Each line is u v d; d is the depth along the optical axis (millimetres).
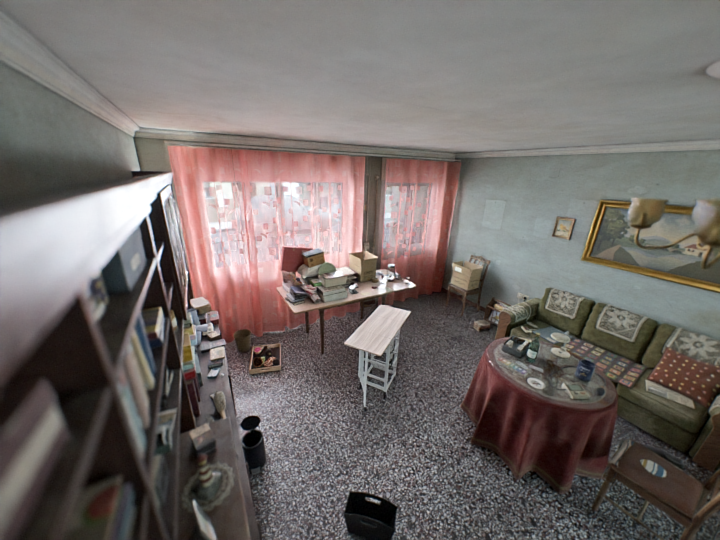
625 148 2974
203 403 1894
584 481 2169
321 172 3633
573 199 3471
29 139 890
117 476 459
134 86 1331
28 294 221
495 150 4130
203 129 2742
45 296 243
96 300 643
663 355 2661
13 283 206
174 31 782
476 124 2076
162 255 1432
